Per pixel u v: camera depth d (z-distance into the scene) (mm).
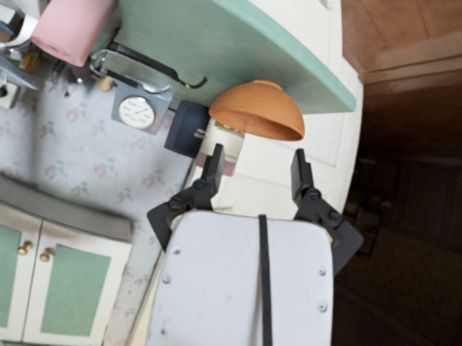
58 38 107
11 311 287
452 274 1039
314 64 159
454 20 425
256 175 701
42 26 103
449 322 851
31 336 293
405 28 603
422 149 1696
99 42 259
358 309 1651
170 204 134
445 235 1270
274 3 168
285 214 773
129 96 406
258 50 162
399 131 1572
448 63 596
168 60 252
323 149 895
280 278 71
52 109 544
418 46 636
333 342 1140
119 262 446
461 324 765
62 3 108
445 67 627
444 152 1470
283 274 72
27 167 493
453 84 676
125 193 629
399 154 2066
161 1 137
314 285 64
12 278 307
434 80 745
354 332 1250
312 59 158
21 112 495
